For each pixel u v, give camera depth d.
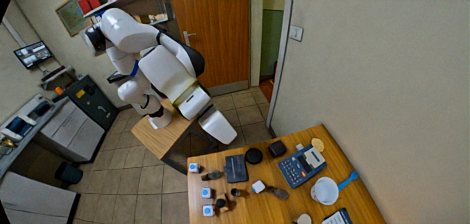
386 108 0.229
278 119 1.101
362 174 0.321
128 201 0.779
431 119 0.110
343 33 0.309
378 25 0.186
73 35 0.677
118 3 0.677
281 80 0.890
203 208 0.294
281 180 0.377
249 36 1.410
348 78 0.351
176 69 0.218
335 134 0.465
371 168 0.284
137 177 0.975
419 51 0.112
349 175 0.346
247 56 1.576
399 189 0.175
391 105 0.212
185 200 0.870
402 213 0.146
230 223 0.285
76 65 0.933
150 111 0.631
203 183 0.379
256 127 1.447
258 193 0.351
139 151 1.208
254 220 0.289
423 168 0.121
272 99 1.114
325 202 0.256
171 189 0.931
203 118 0.259
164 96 0.272
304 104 0.673
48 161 0.533
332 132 0.483
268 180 0.381
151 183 0.950
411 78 0.146
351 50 0.304
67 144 0.684
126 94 0.464
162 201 0.839
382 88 0.232
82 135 0.916
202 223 0.282
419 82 0.129
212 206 0.301
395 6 0.123
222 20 1.136
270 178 0.386
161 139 0.670
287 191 0.347
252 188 0.365
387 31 0.170
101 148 1.188
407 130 0.170
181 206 0.828
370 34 0.219
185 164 1.126
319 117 0.562
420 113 0.136
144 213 0.732
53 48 0.599
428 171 0.107
